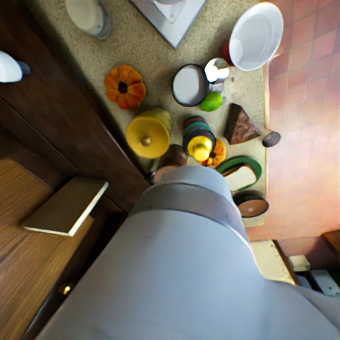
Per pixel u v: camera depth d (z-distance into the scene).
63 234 0.276
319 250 2.884
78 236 0.403
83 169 0.389
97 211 0.491
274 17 0.168
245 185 0.460
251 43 0.232
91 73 0.311
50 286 0.305
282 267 2.282
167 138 0.264
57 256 0.338
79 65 0.302
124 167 0.370
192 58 0.279
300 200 1.827
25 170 0.331
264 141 0.335
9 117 0.298
